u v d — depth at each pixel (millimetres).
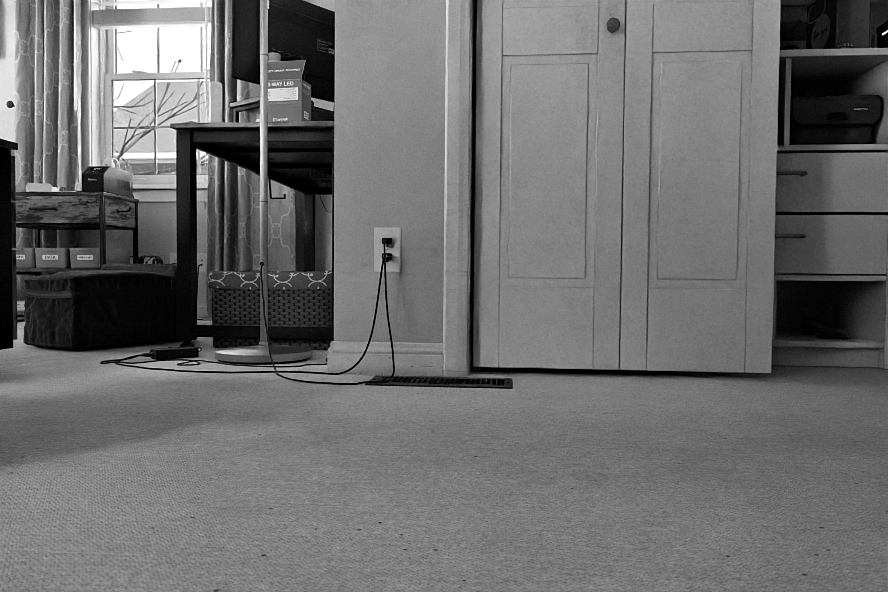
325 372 1798
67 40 3949
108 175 3578
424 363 1788
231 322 2405
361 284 1809
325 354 2251
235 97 3930
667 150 1766
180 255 2351
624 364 1793
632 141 1771
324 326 2354
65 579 582
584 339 1800
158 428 1153
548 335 1809
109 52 4204
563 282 1806
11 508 755
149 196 4065
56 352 2240
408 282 1797
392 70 1782
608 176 1780
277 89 2300
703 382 1716
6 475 878
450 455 996
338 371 1810
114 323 2367
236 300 2398
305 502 785
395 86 1782
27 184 3650
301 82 2282
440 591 566
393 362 1697
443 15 1765
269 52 2550
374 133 1791
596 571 607
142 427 1159
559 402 1425
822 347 2037
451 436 1114
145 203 4084
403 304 1800
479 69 1801
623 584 582
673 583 584
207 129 2341
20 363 1961
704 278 1768
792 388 1633
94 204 3520
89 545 655
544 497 810
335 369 1810
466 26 1750
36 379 1670
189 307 2354
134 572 597
